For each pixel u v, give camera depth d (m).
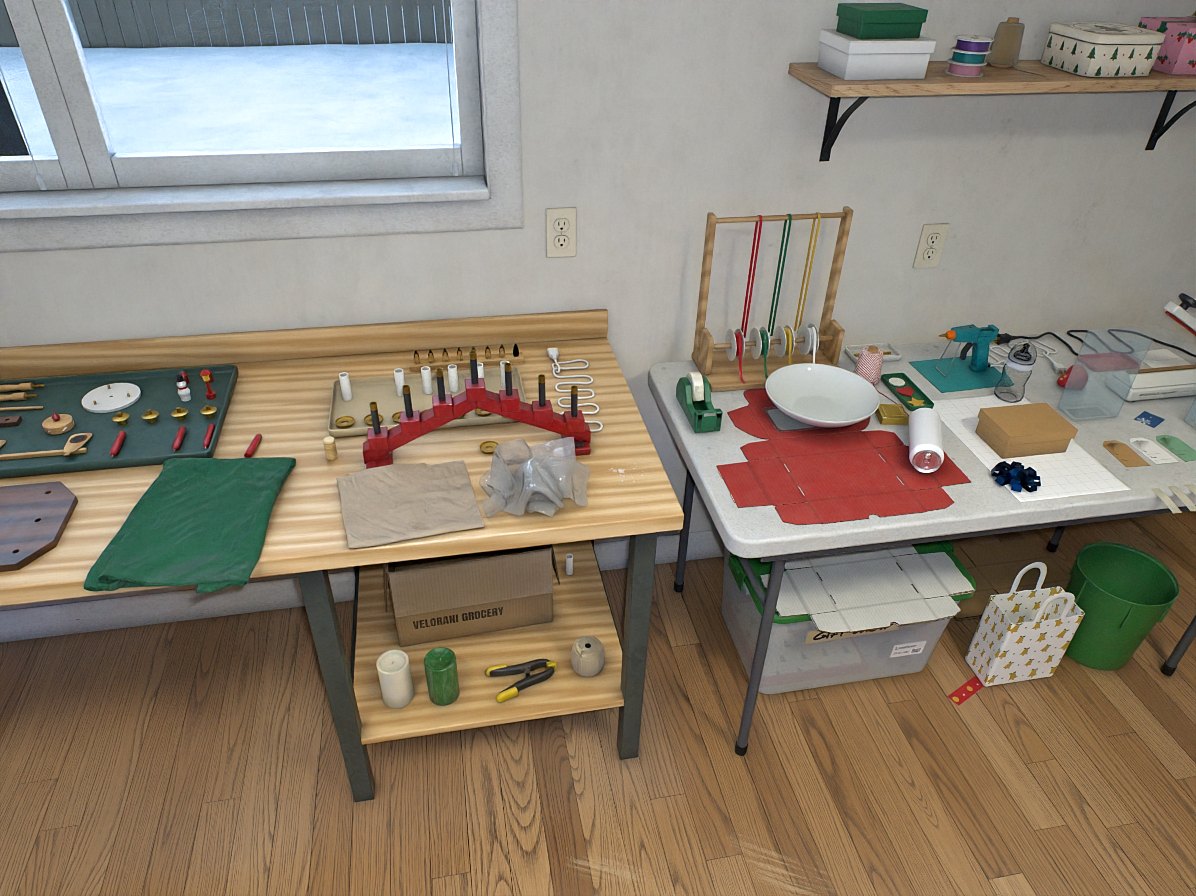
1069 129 1.981
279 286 1.828
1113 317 2.341
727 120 1.810
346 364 1.891
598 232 1.900
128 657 2.198
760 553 1.539
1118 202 2.125
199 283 1.790
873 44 1.598
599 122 1.760
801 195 1.945
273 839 1.803
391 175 1.808
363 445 1.565
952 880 1.767
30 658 2.187
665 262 1.975
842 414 1.857
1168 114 2.009
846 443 1.784
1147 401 1.962
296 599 2.342
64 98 1.608
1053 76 1.712
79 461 1.558
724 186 1.895
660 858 1.790
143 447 1.600
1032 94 1.912
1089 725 2.098
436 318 1.944
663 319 2.063
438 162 1.811
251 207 1.693
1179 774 1.990
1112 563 2.289
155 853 1.771
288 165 1.755
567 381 1.854
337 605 2.368
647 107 1.761
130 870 1.741
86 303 1.768
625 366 2.120
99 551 1.370
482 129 1.788
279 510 1.466
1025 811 1.901
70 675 2.145
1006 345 2.177
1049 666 2.190
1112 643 2.176
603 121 1.760
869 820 1.874
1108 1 1.823
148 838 1.798
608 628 2.031
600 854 1.794
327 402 1.758
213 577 1.311
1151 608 2.082
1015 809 1.905
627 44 1.682
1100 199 2.110
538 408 1.574
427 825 1.838
